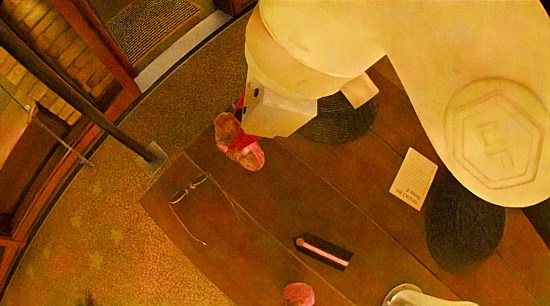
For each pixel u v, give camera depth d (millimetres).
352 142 727
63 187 1529
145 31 1871
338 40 106
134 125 1622
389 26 77
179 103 1648
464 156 73
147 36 1852
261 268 644
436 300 434
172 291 1327
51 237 1422
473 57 57
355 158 714
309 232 665
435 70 70
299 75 138
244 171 716
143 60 1777
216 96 1648
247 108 198
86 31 1018
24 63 526
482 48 53
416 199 668
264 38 131
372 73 789
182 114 1624
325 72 132
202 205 694
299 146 730
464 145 71
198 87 1675
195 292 1325
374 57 119
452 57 62
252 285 632
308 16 102
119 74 1414
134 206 1471
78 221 1450
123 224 1442
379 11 76
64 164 1448
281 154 726
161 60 1752
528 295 542
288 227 671
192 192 705
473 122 64
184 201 699
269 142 736
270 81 159
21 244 1363
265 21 125
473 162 71
